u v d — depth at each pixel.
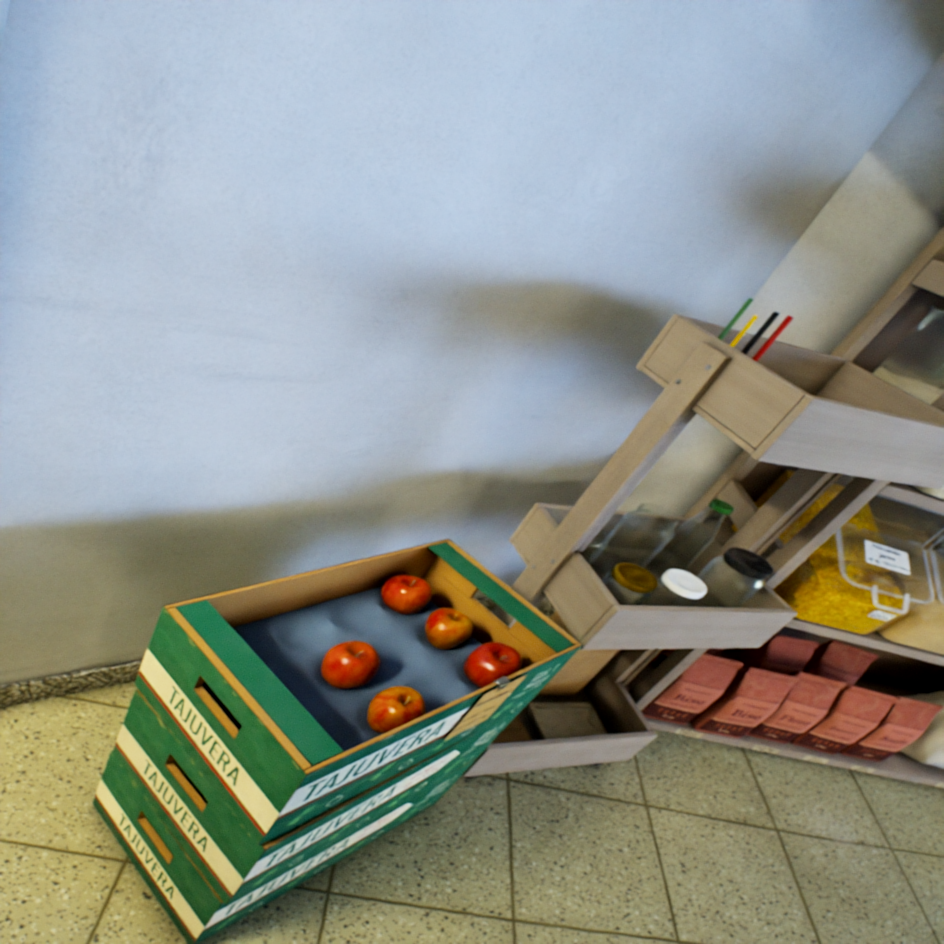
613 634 1.134
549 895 1.263
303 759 0.747
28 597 1.091
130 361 0.882
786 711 1.637
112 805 1.092
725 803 1.595
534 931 1.195
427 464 1.330
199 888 0.951
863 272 1.411
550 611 1.994
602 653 1.535
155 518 1.098
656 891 1.339
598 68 0.893
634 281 1.230
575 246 1.102
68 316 0.804
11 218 0.703
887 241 1.373
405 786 1.055
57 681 1.260
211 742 0.852
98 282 0.792
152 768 0.973
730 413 0.963
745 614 1.211
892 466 1.012
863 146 1.259
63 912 0.995
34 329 0.796
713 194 1.165
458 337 1.125
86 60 0.636
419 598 1.124
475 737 1.109
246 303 0.900
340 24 0.715
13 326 0.782
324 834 0.958
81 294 0.793
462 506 1.495
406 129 0.832
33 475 0.936
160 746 0.944
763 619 1.243
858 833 1.645
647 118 0.987
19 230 0.715
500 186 0.954
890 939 1.404
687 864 1.416
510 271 1.075
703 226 1.211
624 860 1.378
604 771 1.563
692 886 1.374
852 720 1.658
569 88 0.894
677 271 1.266
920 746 1.795
